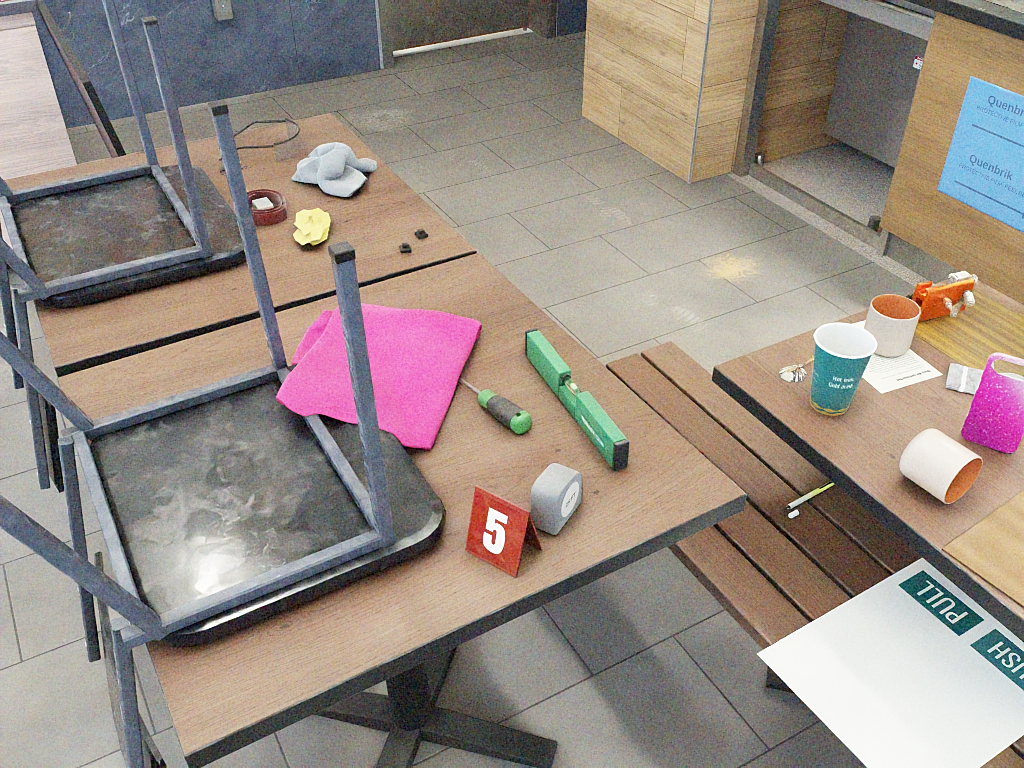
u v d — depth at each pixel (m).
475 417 1.430
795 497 1.740
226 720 1.031
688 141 3.668
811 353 1.630
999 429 1.416
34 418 1.763
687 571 2.189
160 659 1.095
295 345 1.583
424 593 1.166
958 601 1.549
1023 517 1.323
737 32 3.456
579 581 1.201
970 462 1.353
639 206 3.593
